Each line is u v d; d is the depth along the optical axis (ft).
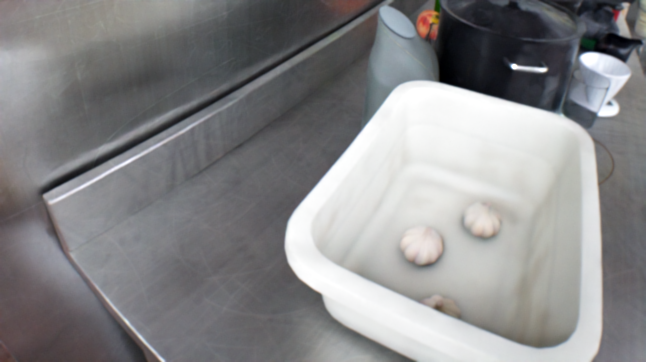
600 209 1.497
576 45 2.010
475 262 1.382
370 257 1.491
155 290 1.379
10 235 1.396
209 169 2.093
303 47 2.766
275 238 1.639
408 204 1.757
